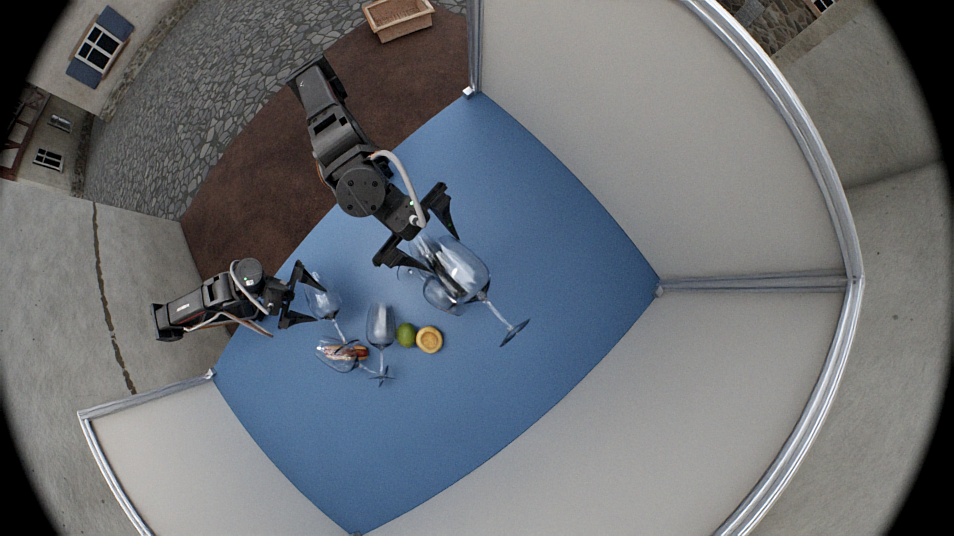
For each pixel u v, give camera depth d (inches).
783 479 4.47
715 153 12.97
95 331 18.90
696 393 14.95
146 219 48.01
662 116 14.84
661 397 17.88
